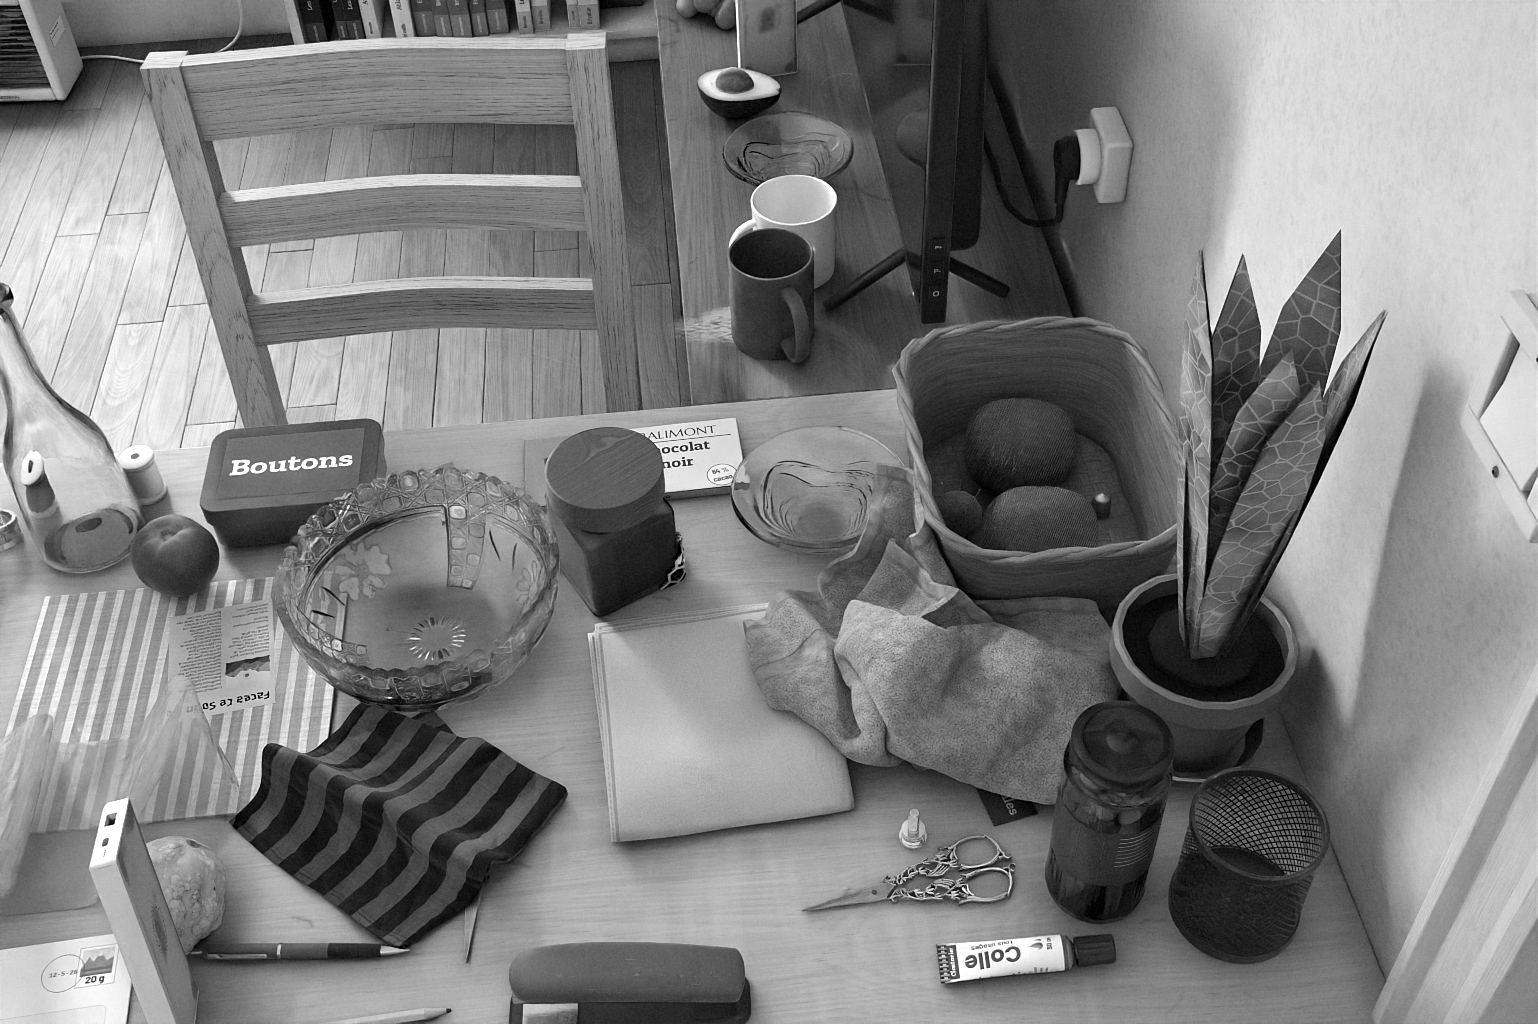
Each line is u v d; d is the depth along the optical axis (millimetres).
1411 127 900
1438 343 889
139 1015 1042
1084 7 1552
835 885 1093
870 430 1402
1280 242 1106
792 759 1135
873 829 1122
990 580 1180
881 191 1785
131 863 965
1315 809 1012
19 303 2769
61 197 2984
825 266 1657
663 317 2694
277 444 1339
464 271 2796
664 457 1371
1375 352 970
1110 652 1115
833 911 1079
